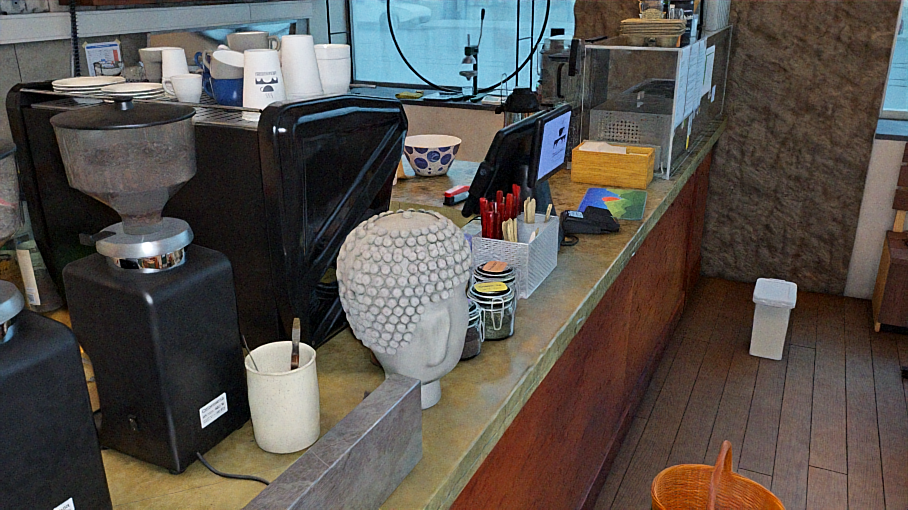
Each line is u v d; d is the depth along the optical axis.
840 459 2.885
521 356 1.583
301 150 1.338
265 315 1.457
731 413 3.192
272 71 1.377
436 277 1.244
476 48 5.030
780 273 4.443
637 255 2.759
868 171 4.087
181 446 1.190
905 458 2.889
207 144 1.379
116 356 1.162
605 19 4.425
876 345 3.767
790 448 2.954
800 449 2.947
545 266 1.975
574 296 1.877
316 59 1.477
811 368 3.551
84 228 1.610
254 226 1.394
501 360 1.567
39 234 1.672
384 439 1.113
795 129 4.158
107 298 1.125
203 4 4.405
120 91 1.483
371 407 1.121
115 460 1.250
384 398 1.145
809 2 3.933
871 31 3.860
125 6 3.980
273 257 1.388
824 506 2.632
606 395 2.625
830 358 3.643
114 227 1.187
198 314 1.180
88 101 1.589
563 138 2.172
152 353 1.122
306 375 1.236
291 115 1.312
